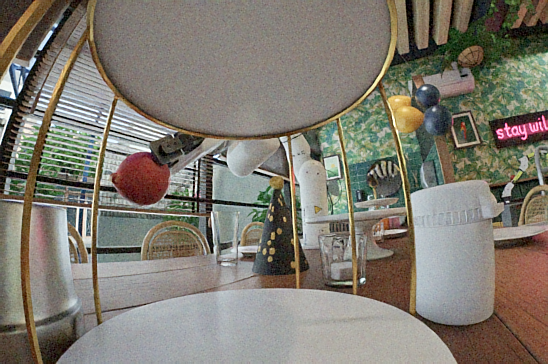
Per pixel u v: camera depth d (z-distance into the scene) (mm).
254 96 144
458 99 2017
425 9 1333
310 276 288
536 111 1281
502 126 1603
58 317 61
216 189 4983
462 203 95
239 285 258
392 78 2652
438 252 105
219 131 198
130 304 158
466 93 1929
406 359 55
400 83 2570
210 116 168
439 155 1481
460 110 2002
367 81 124
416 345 61
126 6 58
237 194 4512
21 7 315
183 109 152
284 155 2087
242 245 1166
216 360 69
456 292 89
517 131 1461
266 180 4079
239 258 504
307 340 85
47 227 71
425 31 1610
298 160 736
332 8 71
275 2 69
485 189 91
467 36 1122
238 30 84
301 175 688
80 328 75
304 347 79
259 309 132
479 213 88
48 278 64
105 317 120
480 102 1813
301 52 102
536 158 537
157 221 3569
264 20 79
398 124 1656
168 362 63
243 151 444
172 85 121
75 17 550
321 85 132
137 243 3139
